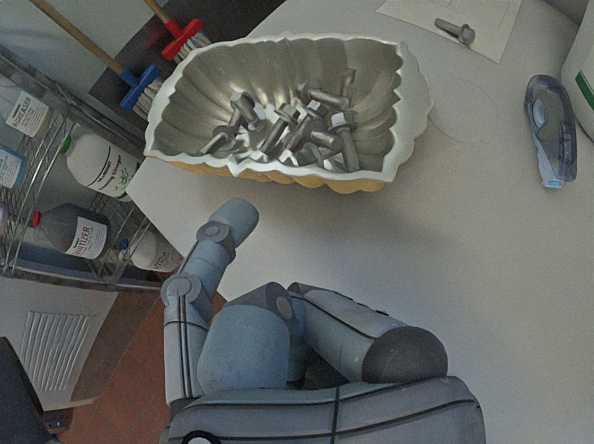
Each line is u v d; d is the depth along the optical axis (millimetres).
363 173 181
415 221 239
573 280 180
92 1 482
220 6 851
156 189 325
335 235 255
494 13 259
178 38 754
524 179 216
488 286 209
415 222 239
